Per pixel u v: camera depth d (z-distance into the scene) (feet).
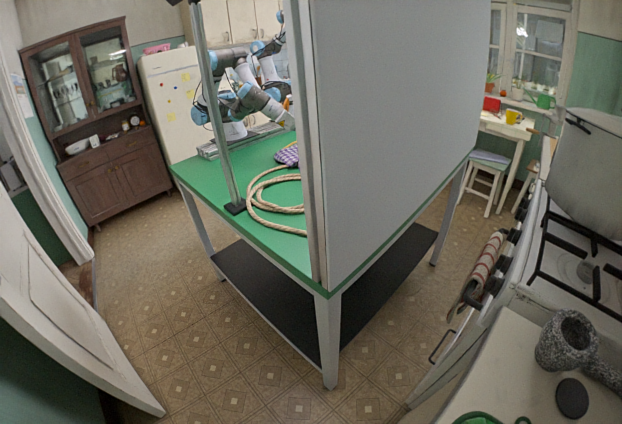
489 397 0.607
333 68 0.761
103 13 4.652
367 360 3.245
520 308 0.995
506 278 1.189
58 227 4.573
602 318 0.698
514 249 1.536
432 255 4.475
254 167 2.918
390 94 1.059
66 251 5.343
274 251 1.702
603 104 3.422
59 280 2.769
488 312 1.185
